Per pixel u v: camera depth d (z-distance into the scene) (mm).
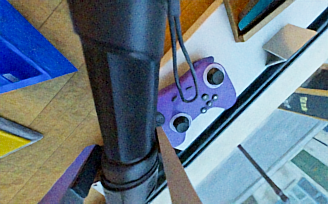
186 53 72
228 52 150
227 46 145
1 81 95
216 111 200
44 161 177
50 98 144
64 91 147
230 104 166
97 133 193
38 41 110
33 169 176
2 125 130
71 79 144
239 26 119
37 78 102
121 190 65
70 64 134
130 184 66
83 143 191
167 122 129
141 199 80
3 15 92
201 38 125
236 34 134
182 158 231
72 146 185
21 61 118
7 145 136
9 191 176
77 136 181
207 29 123
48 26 116
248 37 130
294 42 157
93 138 194
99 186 155
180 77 124
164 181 227
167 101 118
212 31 127
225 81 137
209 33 126
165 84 133
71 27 123
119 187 64
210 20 120
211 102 139
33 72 126
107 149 56
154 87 52
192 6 163
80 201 51
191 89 123
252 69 188
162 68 123
